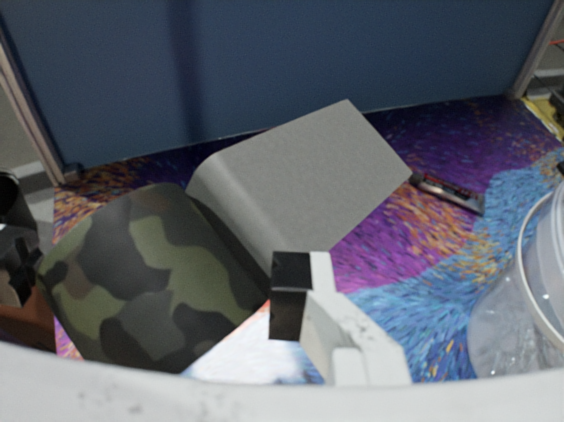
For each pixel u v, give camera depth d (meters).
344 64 0.506
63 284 0.085
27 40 0.327
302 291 0.083
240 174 0.114
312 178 0.127
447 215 0.482
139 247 0.088
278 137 0.130
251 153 0.120
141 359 0.080
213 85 0.466
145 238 0.089
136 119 0.465
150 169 0.501
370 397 0.051
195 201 0.121
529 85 2.333
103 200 0.466
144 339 0.081
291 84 0.506
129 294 0.083
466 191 0.487
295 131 0.136
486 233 0.468
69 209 0.454
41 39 0.334
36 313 0.787
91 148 0.474
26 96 0.369
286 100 0.526
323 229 0.118
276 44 0.447
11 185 1.351
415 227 0.468
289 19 0.424
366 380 0.061
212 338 0.084
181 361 0.081
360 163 0.145
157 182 0.488
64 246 0.085
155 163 0.508
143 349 0.081
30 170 1.506
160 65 0.417
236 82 0.474
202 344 0.083
